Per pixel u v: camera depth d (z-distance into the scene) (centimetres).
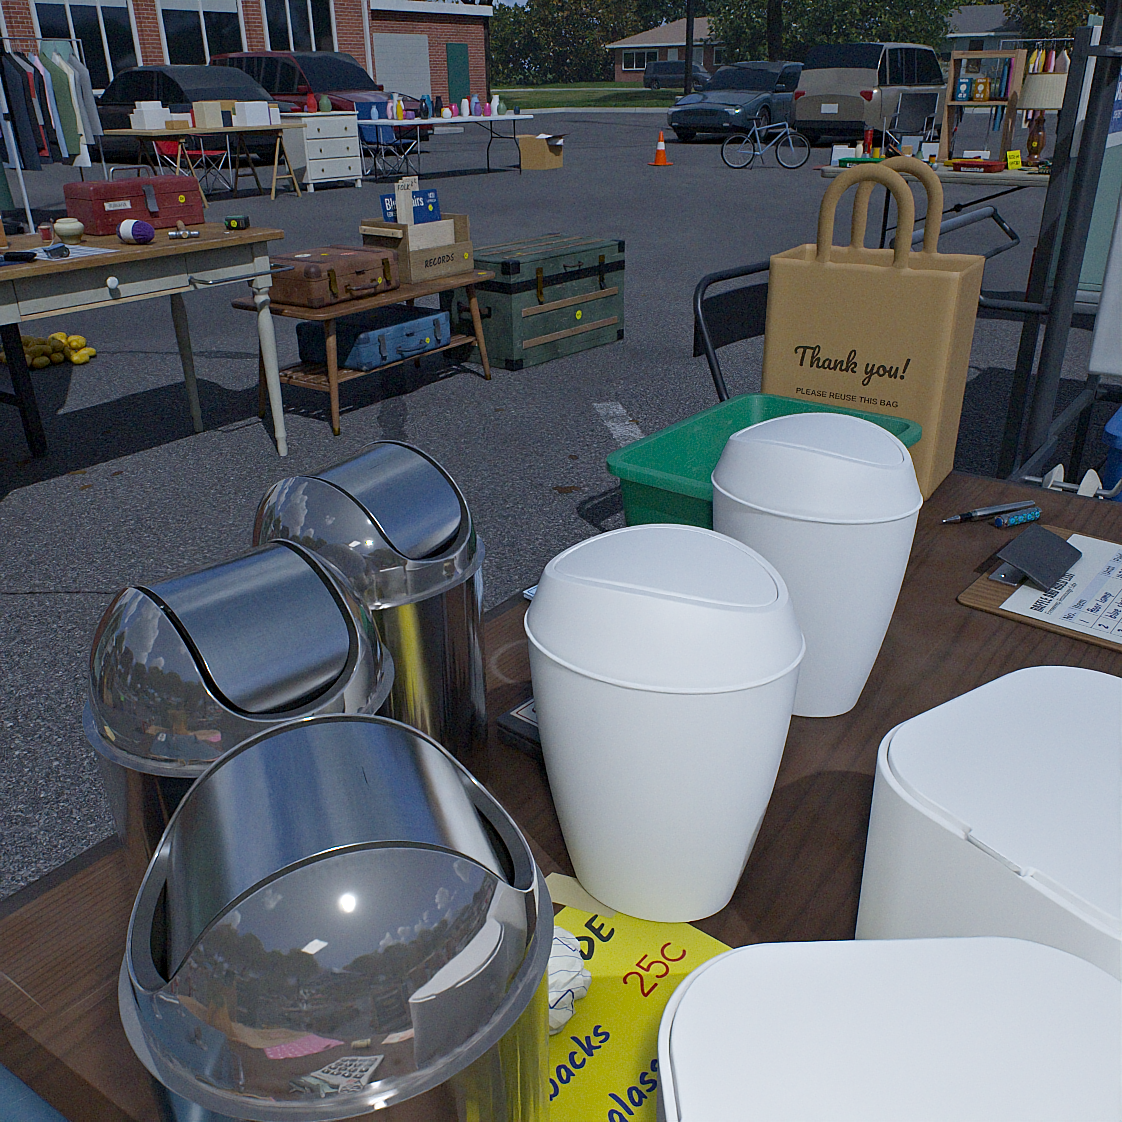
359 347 379.8
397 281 389.9
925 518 109.8
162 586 45.7
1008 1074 29.7
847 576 68.5
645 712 49.3
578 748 52.6
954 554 101.5
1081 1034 30.8
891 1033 31.0
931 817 40.5
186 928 30.3
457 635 61.1
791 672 50.5
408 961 29.1
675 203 1053.1
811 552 68.1
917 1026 31.2
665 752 50.2
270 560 48.1
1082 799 40.8
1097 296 221.2
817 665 72.7
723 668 48.2
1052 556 96.9
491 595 256.8
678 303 586.3
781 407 114.7
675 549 52.8
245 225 325.4
